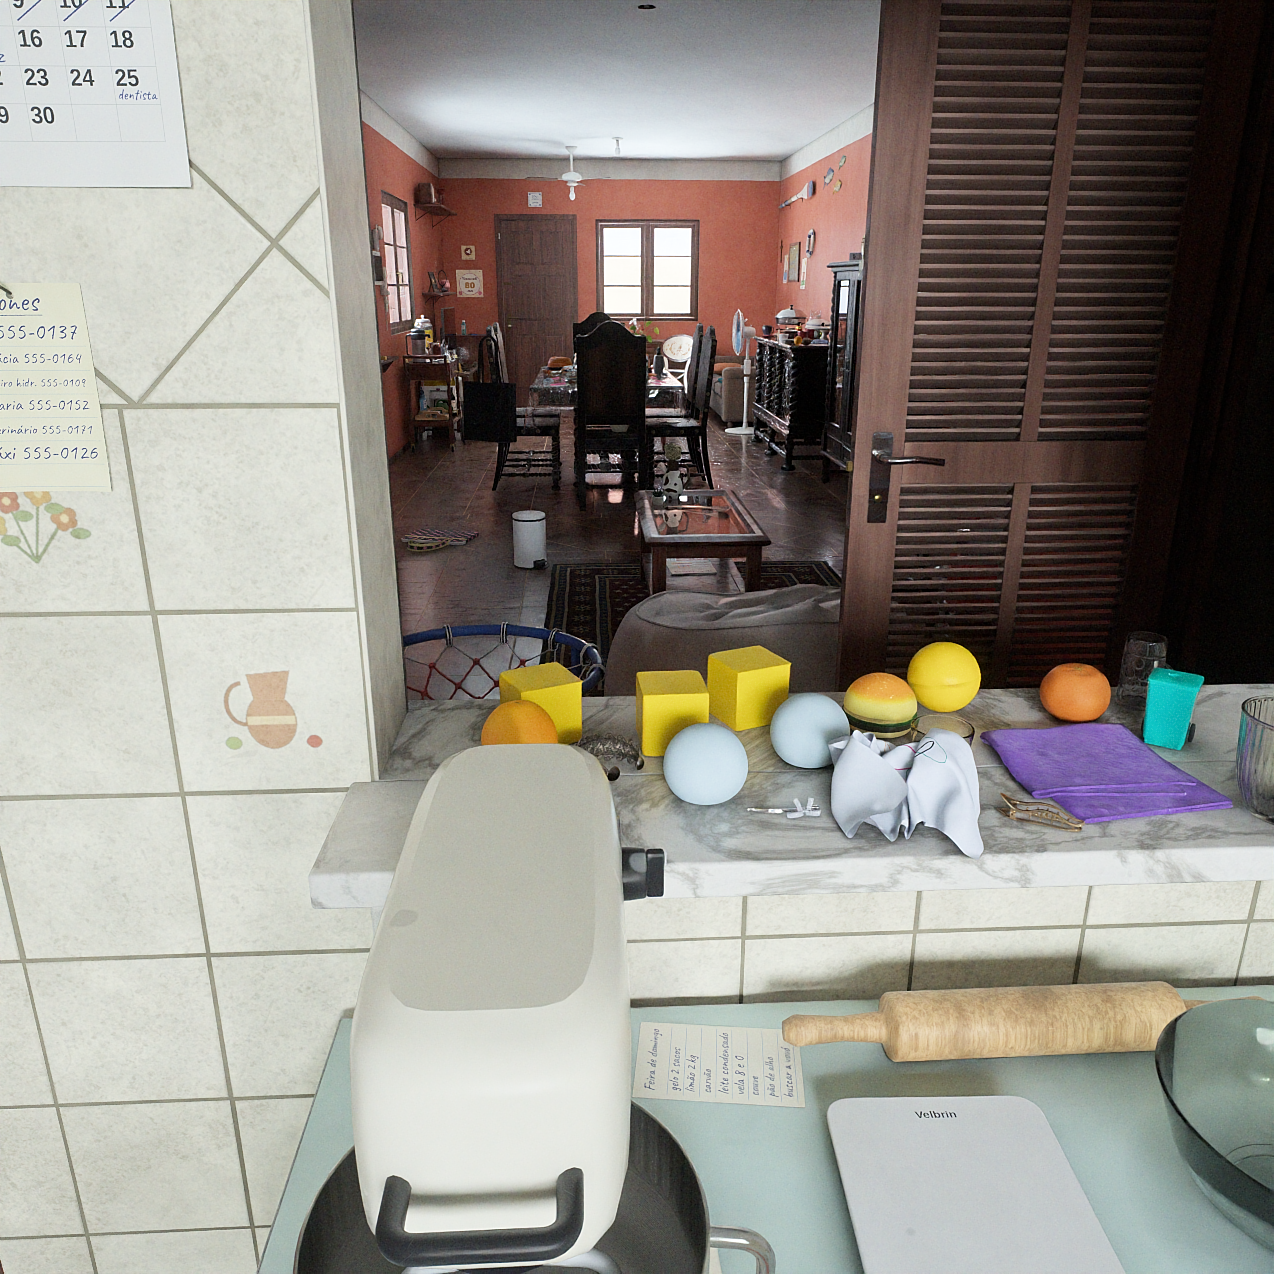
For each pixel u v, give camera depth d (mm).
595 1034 411
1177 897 955
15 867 879
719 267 11867
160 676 831
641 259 11819
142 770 856
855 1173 737
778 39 5904
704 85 7255
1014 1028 849
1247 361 2080
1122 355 2037
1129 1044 858
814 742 869
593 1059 406
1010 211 1931
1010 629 2199
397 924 467
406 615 4534
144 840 877
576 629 4335
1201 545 2204
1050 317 1991
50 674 824
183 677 832
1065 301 1999
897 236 1926
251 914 906
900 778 781
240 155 711
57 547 791
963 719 997
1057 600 2697
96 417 759
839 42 5974
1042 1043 851
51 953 908
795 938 948
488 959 443
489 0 5111
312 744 857
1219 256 1970
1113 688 1075
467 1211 407
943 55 1839
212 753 854
